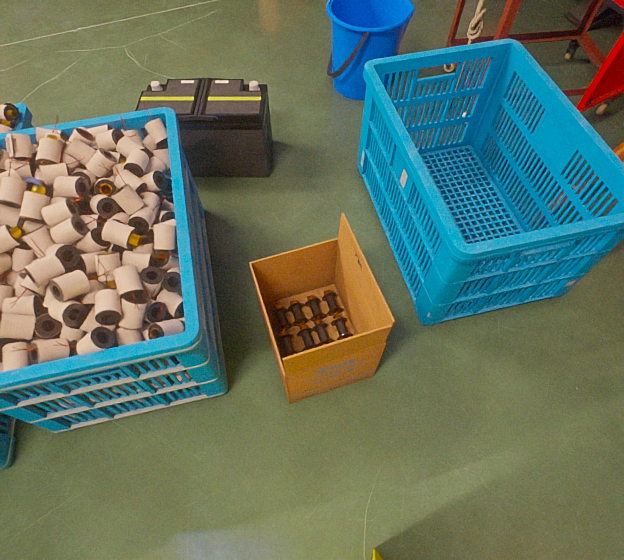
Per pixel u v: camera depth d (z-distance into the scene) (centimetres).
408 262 109.6
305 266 101.8
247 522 86.4
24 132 95.6
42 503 88.8
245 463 92.1
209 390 93.7
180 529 86.0
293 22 179.9
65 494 89.6
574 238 80.8
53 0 192.4
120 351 68.5
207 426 96.2
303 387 90.8
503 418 96.0
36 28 180.8
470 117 128.8
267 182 133.7
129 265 73.5
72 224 75.9
